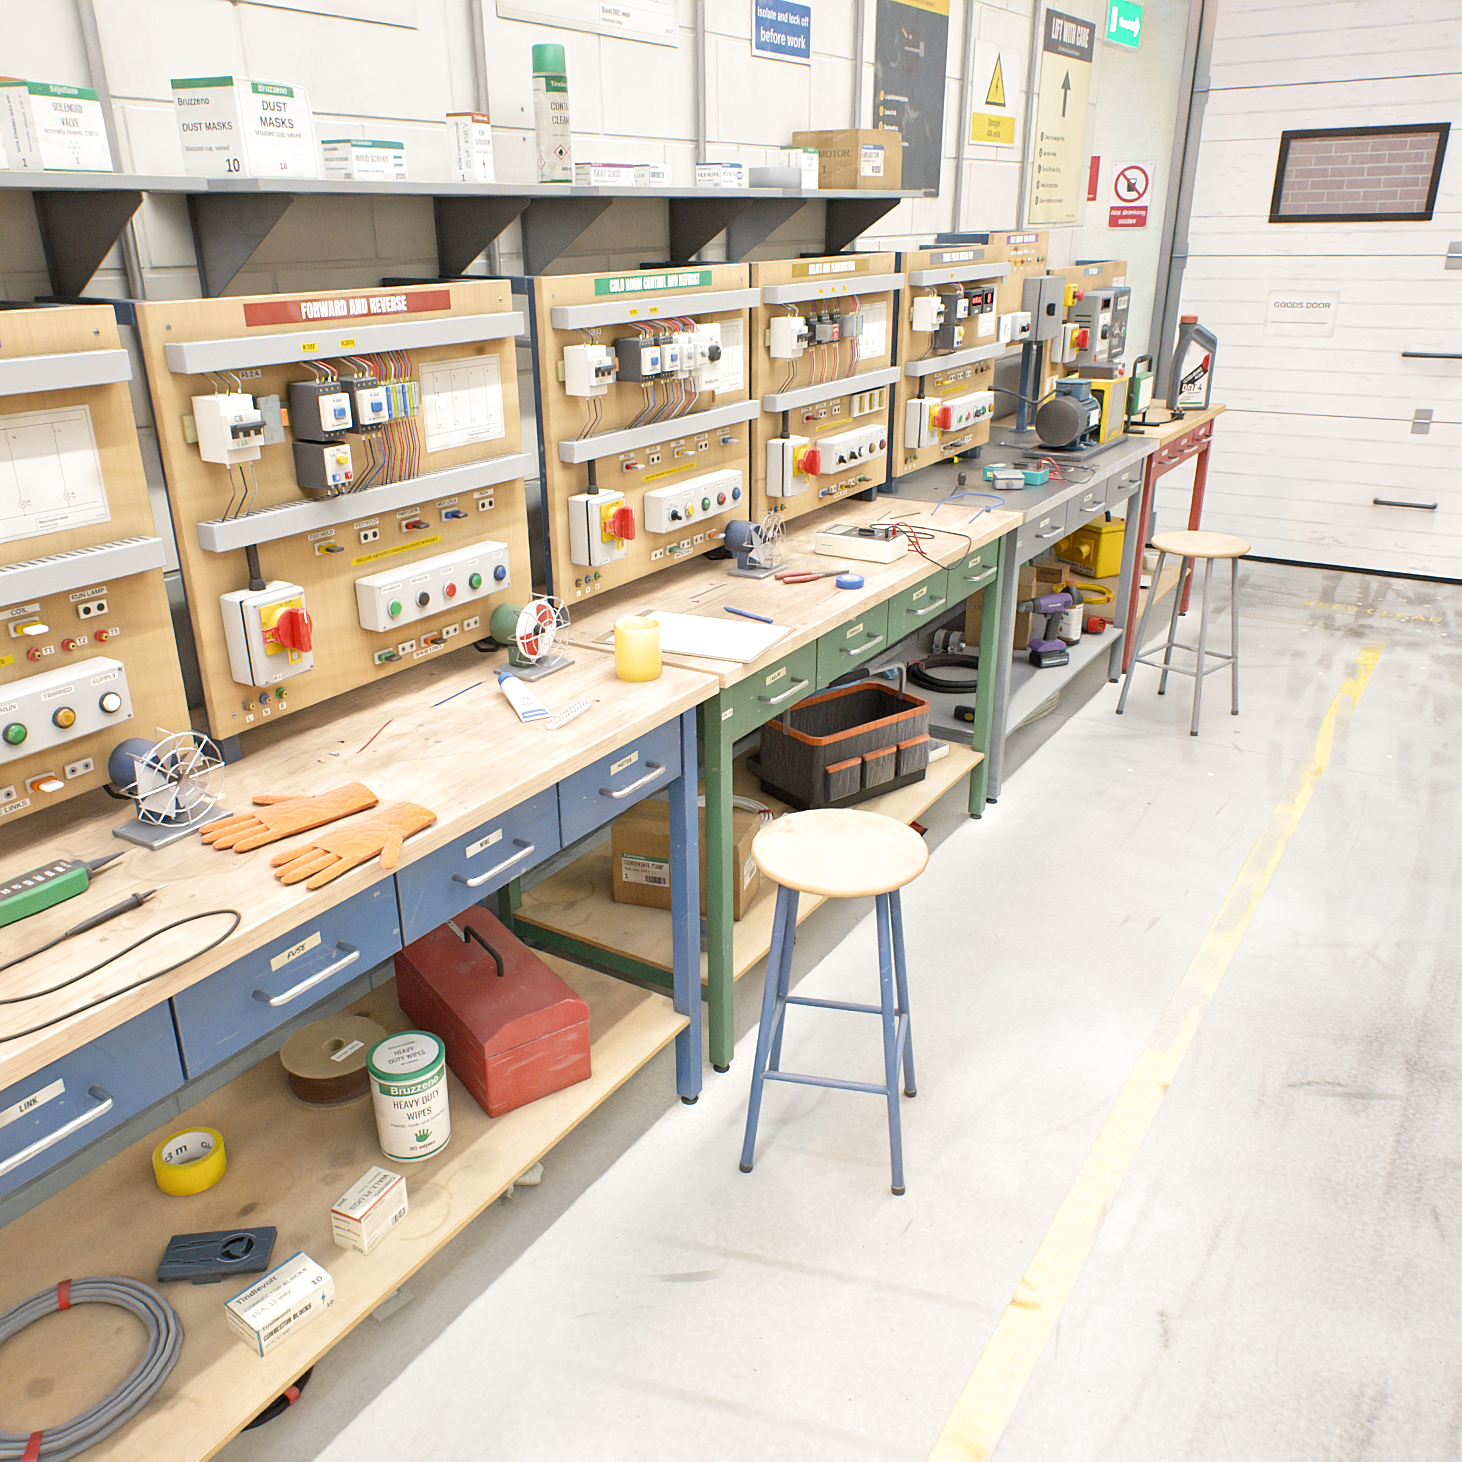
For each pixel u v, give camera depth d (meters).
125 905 1.492
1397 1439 1.861
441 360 2.072
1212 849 3.550
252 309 1.759
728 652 2.347
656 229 2.918
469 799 1.776
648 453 2.601
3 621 1.555
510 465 2.200
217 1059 1.506
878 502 3.568
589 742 1.964
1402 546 6.036
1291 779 3.977
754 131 3.173
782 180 2.999
